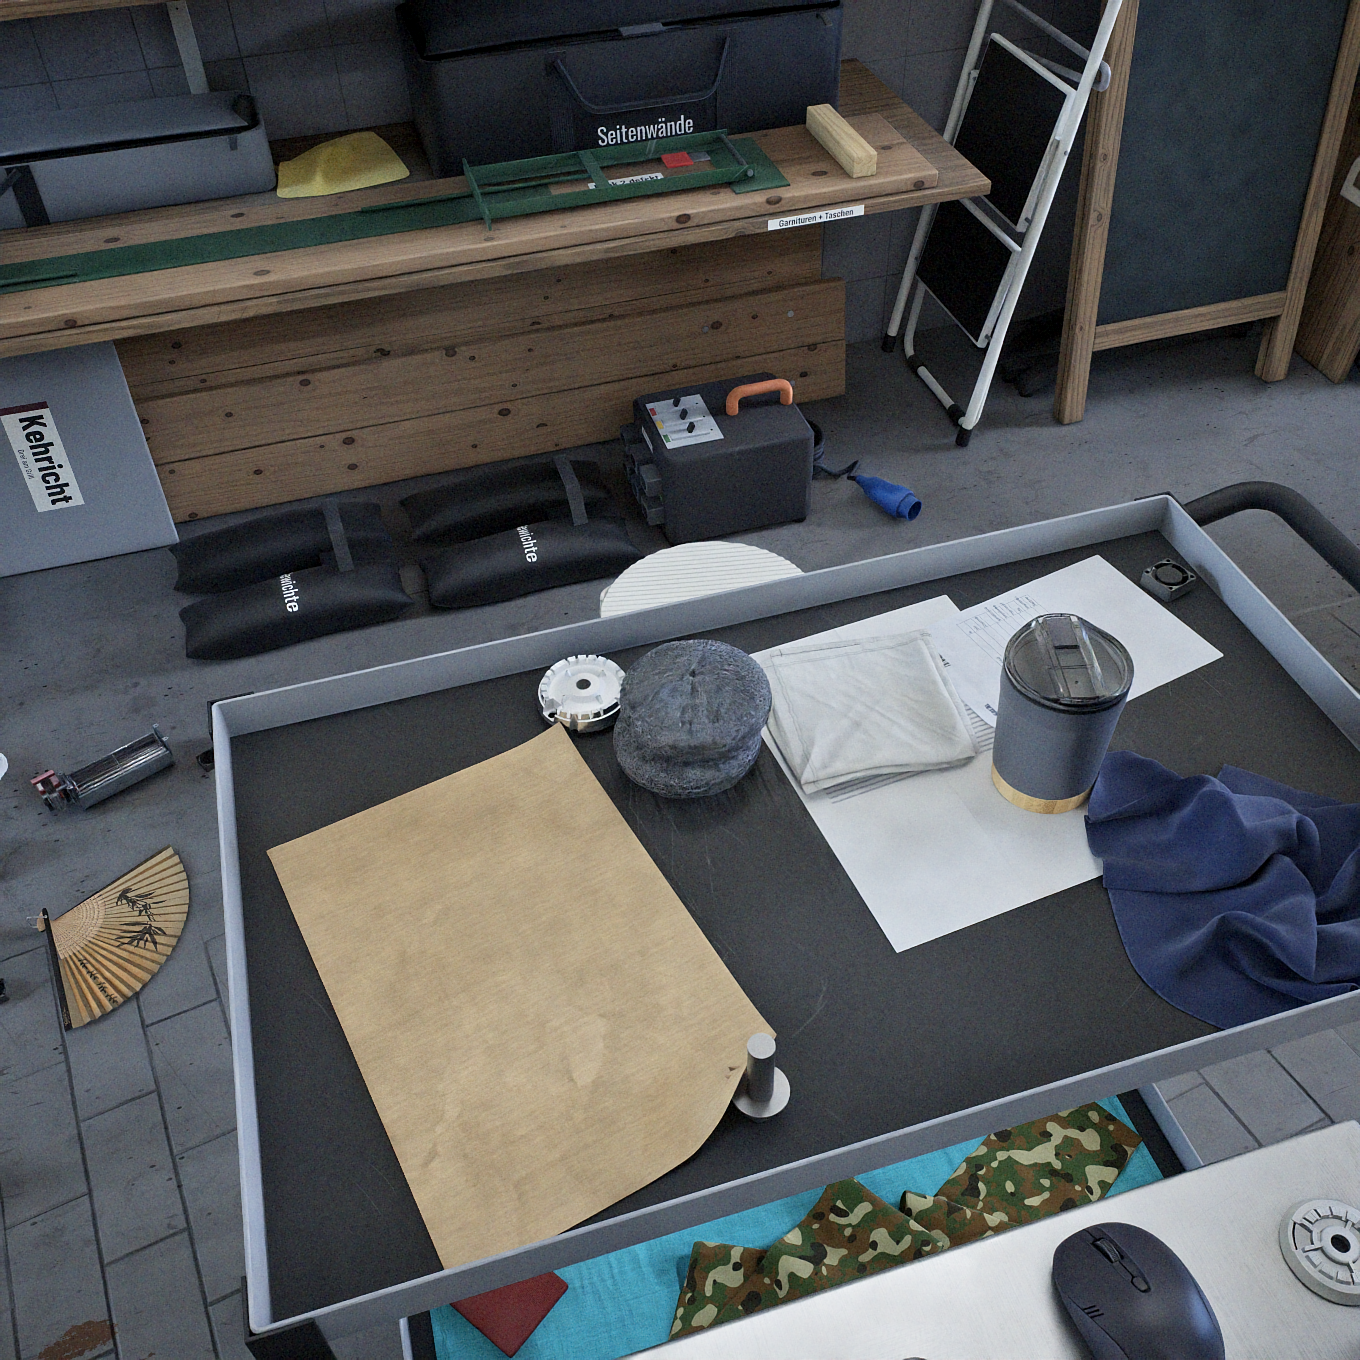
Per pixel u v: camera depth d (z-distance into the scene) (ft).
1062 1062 2.667
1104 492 8.412
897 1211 4.419
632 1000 2.788
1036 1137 4.673
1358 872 2.868
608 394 8.748
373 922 2.946
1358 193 8.793
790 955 2.863
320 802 3.207
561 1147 2.562
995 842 3.064
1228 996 2.759
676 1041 2.717
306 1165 2.554
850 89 7.965
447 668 3.437
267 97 7.495
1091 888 2.968
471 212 6.697
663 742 3.046
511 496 8.117
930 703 3.327
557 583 7.838
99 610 7.849
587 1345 4.227
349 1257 2.427
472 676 3.481
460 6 7.066
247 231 6.608
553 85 6.895
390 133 7.676
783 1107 2.558
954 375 9.430
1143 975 2.795
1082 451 8.734
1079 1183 4.553
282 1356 2.290
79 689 7.375
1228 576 3.601
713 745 3.003
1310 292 9.302
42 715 7.238
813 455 8.441
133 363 7.991
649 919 2.932
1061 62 8.767
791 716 3.329
